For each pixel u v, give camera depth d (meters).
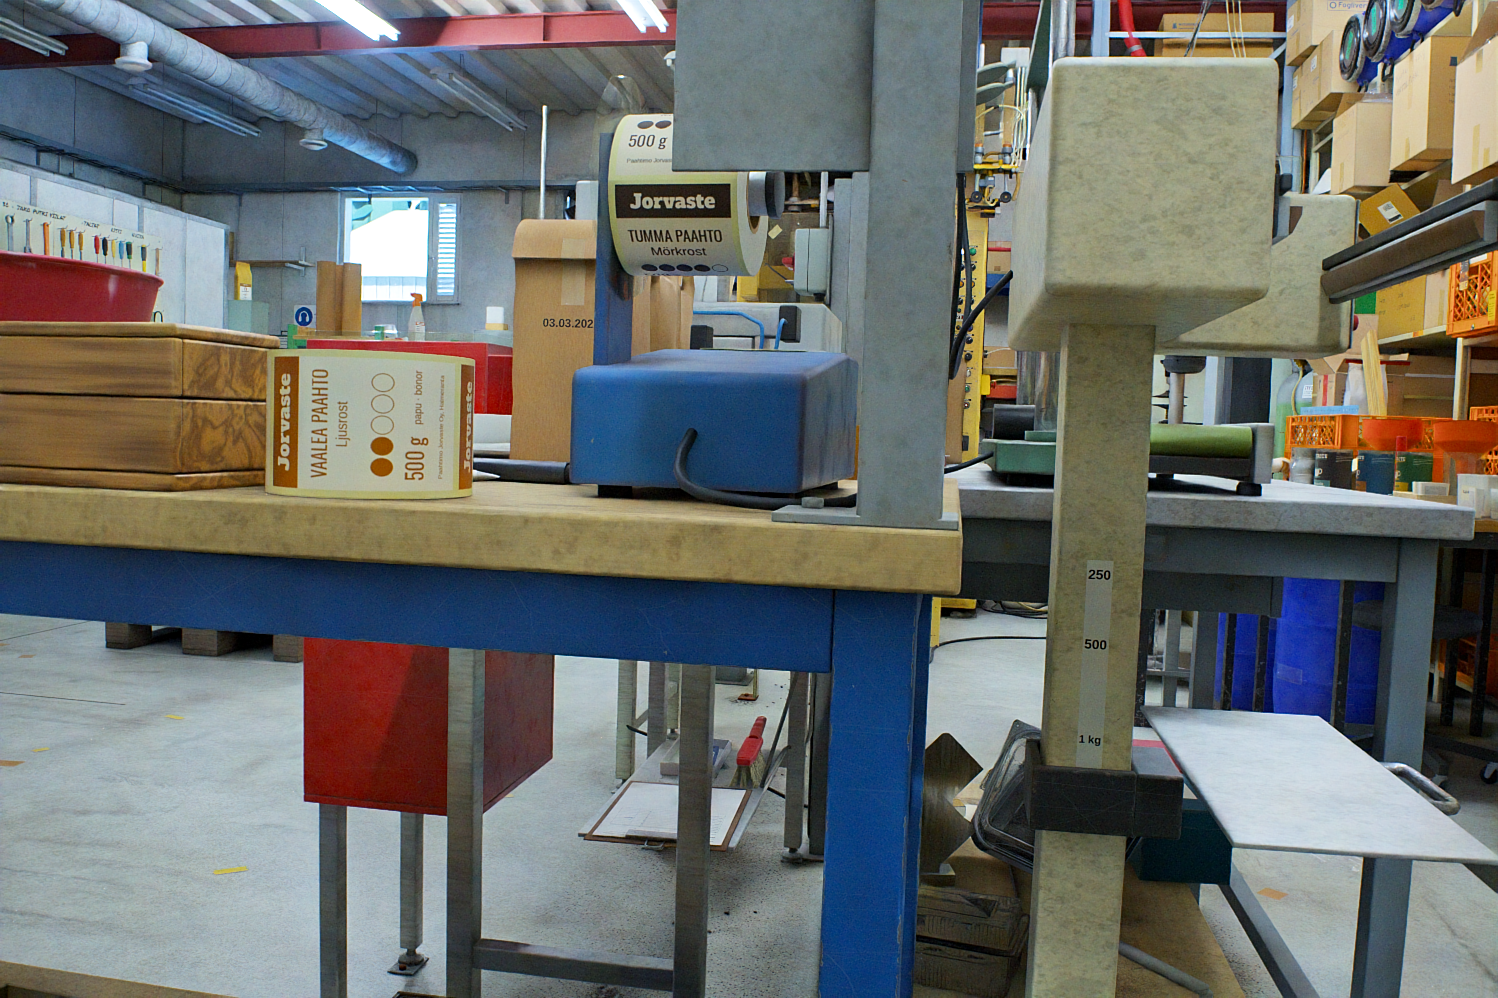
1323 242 1.003
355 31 8.037
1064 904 0.863
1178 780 0.834
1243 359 1.975
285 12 7.845
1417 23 4.574
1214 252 0.660
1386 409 4.472
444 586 0.622
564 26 7.797
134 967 1.907
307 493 0.627
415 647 1.633
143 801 2.731
